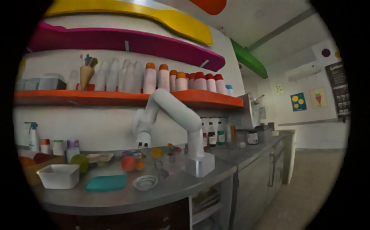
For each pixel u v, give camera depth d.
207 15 1.326
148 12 0.847
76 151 0.411
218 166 0.432
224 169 0.391
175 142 0.862
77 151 0.420
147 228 0.197
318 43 1.038
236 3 1.013
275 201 0.711
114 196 0.214
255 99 0.954
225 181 0.442
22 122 0.255
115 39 0.608
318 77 1.281
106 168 0.401
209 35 1.273
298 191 0.657
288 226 0.329
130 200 0.210
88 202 0.157
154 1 1.032
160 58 0.927
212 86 0.688
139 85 0.794
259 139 0.743
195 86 0.656
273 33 1.493
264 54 2.189
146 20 0.920
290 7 0.702
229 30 1.616
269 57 2.272
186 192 0.278
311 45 1.226
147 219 0.207
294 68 1.896
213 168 0.407
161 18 0.915
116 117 0.675
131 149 0.678
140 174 0.381
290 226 0.317
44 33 0.246
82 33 0.442
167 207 0.242
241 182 0.414
